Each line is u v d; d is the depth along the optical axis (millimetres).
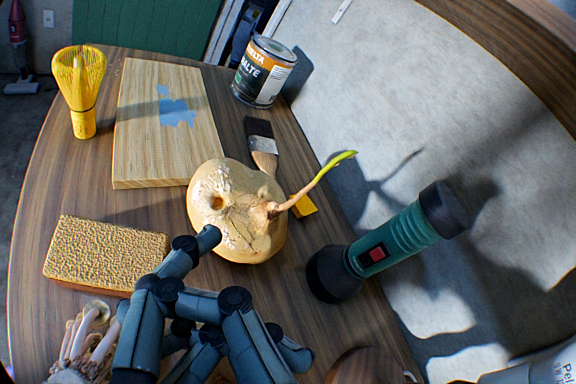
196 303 93
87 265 141
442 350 260
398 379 227
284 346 113
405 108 321
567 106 124
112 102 276
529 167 193
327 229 366
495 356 200
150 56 384
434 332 275
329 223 377
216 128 367
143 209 226
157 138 269
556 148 167
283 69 411
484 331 219
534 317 173
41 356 91
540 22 84
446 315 264
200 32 1169
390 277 342
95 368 77
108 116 260
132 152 237
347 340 260
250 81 420
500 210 221
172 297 92
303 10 507
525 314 182
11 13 494
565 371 67
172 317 95
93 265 144
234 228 190
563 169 162
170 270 106
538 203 185
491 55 215
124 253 166
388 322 311
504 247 214
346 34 404
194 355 98
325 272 266
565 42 75
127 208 215
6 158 632
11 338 80
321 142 467
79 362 74
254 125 402
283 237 232
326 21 445
